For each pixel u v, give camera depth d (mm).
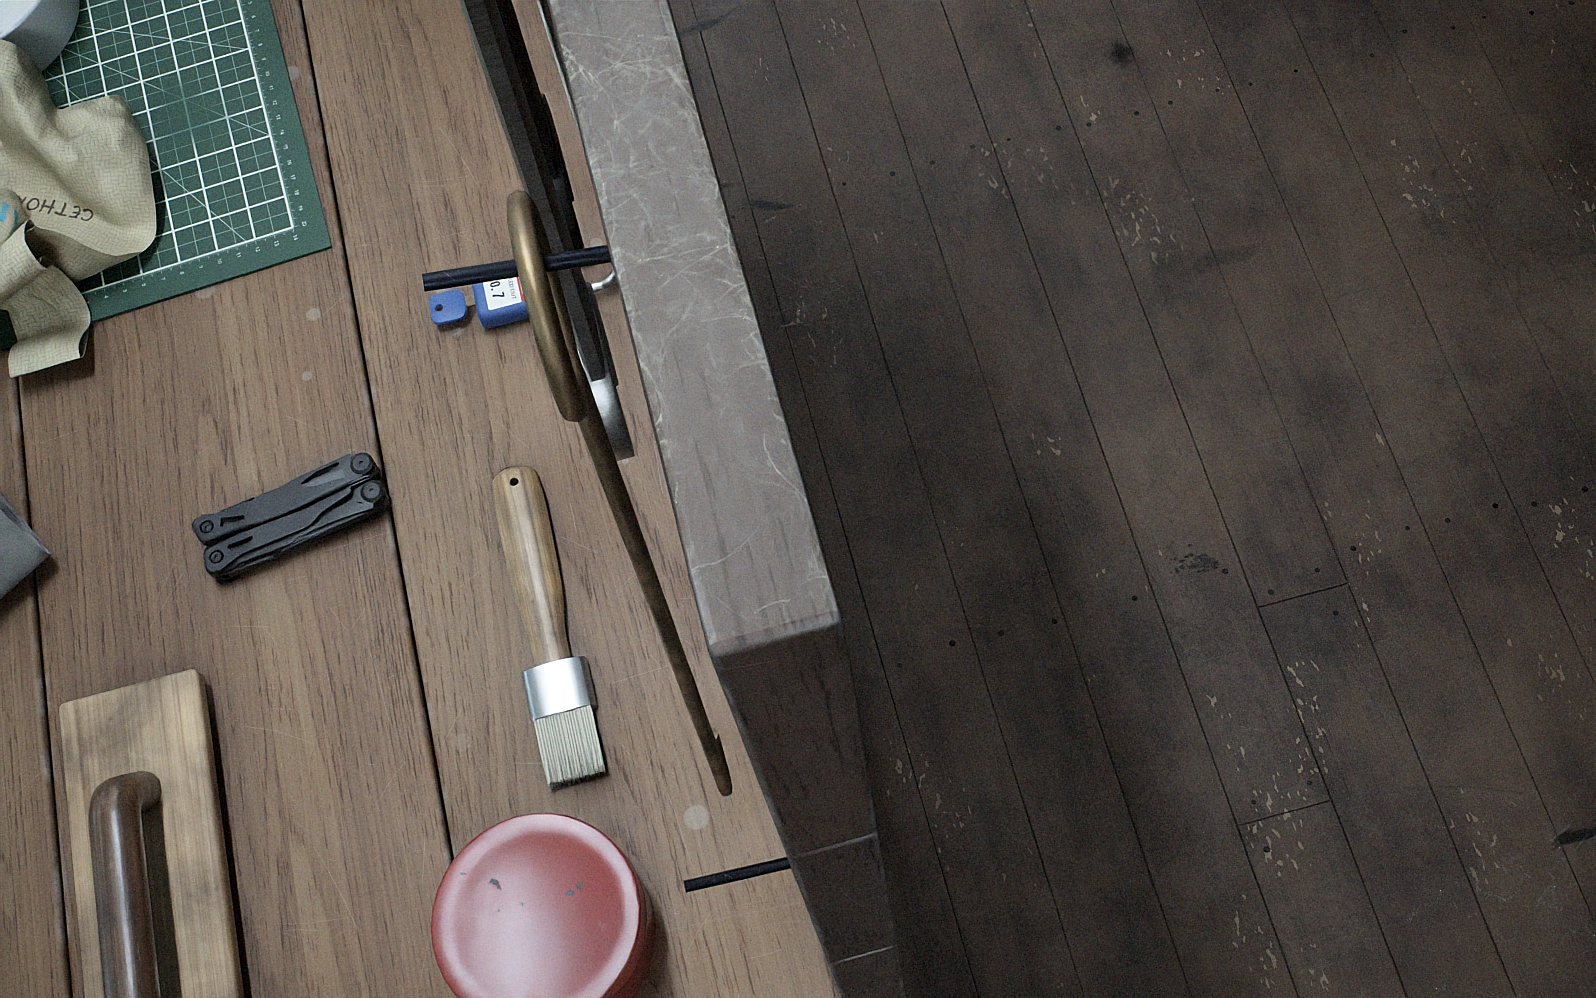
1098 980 1835
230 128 1245
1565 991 1797
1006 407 2094
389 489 1132
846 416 2105
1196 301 2130
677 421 307
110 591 1117
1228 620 1974
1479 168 2173
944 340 2134
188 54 1272
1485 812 1872
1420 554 1987
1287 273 2135
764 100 2287
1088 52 2279
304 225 1209
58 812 1064
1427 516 2004
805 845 417
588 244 1190
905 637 1993
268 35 1274
